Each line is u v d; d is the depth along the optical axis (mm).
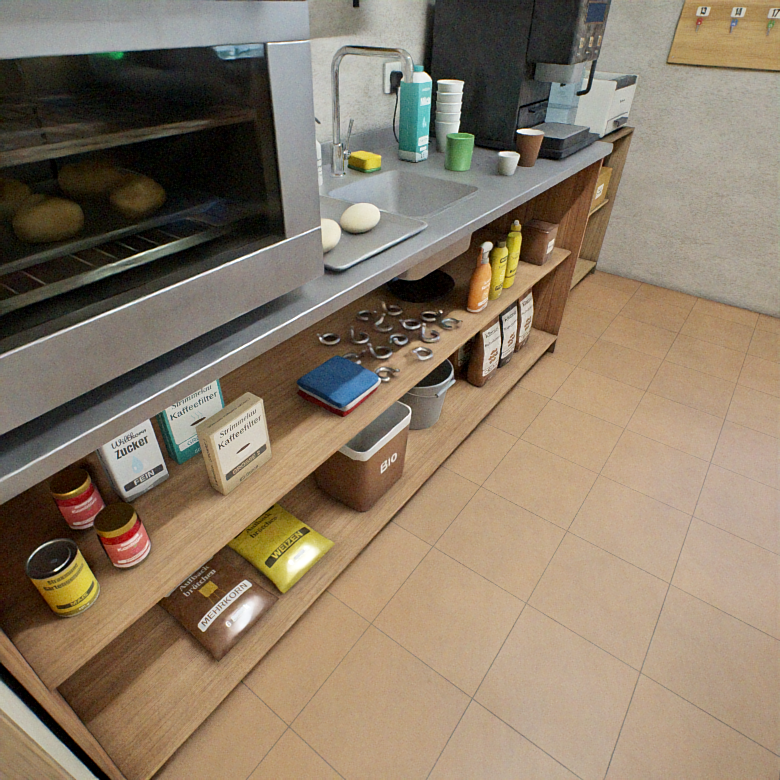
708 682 1233
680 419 2016
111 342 589
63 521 988
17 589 874
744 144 2429
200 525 986
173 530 975
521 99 1605
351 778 1072
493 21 1529
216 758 1097
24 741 418
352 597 1398
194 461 1121
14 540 952
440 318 1639
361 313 1640
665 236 2821
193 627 1189
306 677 1231
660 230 2821
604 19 1542
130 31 485
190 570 910
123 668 1150
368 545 1532
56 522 986
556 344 2445
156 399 645
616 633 1327
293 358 1446
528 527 1592
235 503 1030
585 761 1101
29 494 1040
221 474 1011
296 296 858
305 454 1143
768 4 2146
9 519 990
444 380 1816
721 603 1397
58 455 567
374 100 1623
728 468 1806
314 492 1569
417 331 1573
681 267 2847
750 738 1139
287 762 1093
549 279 2217
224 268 679
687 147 2568
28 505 1018
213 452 972
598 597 1407
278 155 681
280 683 1219
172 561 922
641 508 1658
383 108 1670
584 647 1297
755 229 2562
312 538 1387
